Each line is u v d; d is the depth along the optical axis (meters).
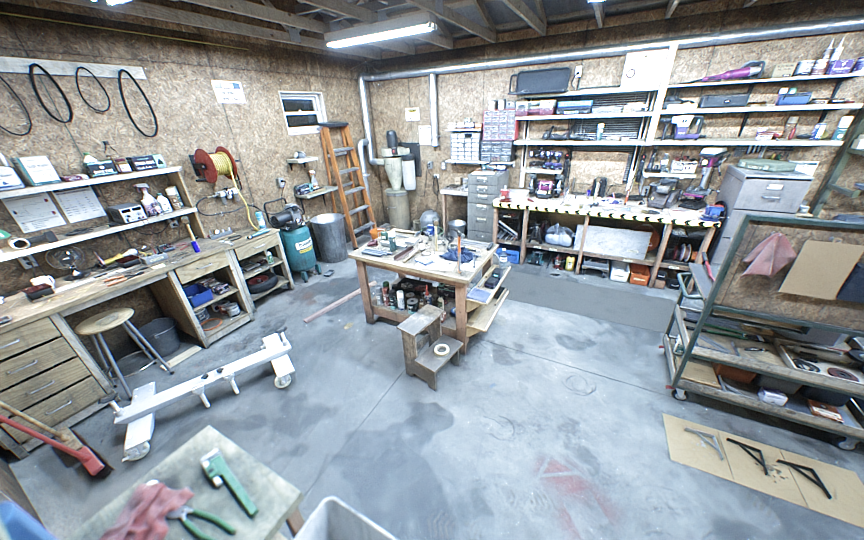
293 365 2.679
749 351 1.976
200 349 2.912
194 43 2.888
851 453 1.835
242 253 3.183
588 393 2.293
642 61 3.122
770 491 1.673
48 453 2.046
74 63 2.268
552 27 3.582
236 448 1.131
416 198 5.470
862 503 1.607
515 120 4.032
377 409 2.245
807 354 1.895
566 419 2.111
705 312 1.860
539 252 4.233
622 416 2.114
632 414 2.124
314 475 1.850
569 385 2.366
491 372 2.515
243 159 3.464
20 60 2.063
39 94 2.135
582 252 3.743
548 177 4.289
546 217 4.258
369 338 2.959
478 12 3.607
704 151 3.168
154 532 0.885
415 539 1.553
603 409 2.168
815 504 1.612
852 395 1.692
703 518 1.581
